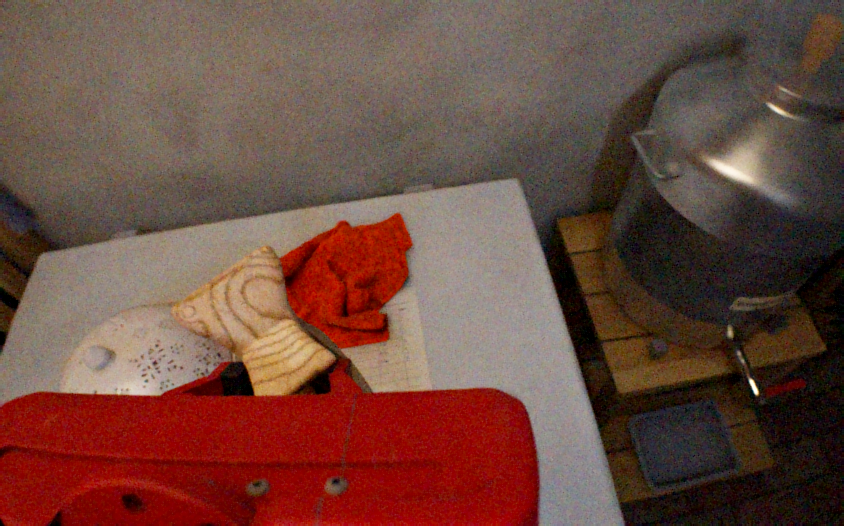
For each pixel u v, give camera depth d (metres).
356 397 0.149
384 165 0.832
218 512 0.091
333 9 0.583
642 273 0.743
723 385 1.056
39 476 0.108
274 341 0.184
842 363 1.327
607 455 0.994
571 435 0.511
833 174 0.471
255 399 0.149
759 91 0.510
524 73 0.706
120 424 0.133
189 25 0.572
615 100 0.766
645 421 1.021
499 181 0.758
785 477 1.159
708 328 0.729
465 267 0.661
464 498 0.092
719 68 0.581
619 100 0.766
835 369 1.319
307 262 0.653
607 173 0.920
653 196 0.645
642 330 0.829
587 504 0.466
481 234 0.694
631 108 0.782
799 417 1.251
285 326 0.187
